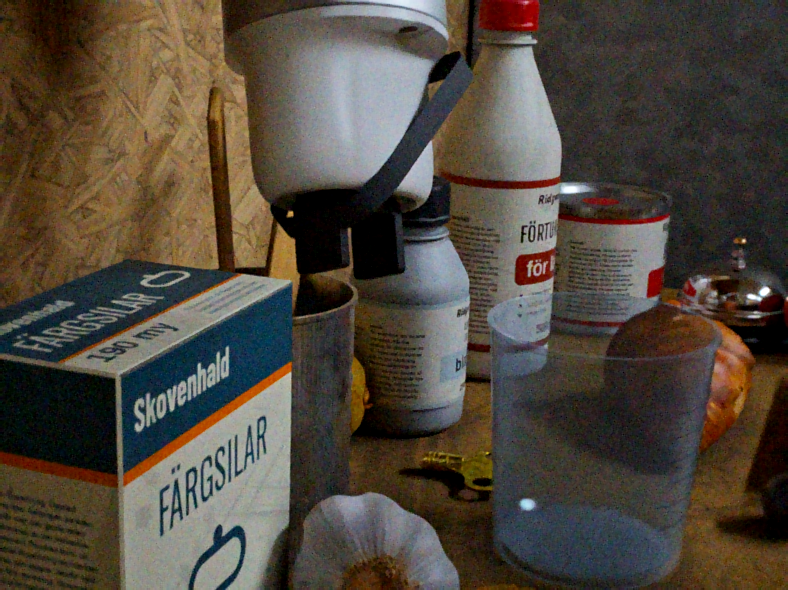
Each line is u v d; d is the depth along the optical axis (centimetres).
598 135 102.4
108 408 31.1
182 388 33.8
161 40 54.4
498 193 67.0
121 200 52.7
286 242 52.0
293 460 47.7
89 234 50.5
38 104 46.1
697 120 99.8
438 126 43.3
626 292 78.2
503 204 67.2
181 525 34.8
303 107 40.5
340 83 40.9
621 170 102.5
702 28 98.0
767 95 97.7
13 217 45.4
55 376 31.4
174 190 57.2
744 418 65.9
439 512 53.8
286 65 40.8
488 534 52.0
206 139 59.7
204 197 60.2
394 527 40.3
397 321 60.0
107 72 50.5
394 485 56.3
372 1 40.7
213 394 35.6
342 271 80.6
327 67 40.8
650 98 100.5
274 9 40.9
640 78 100.3
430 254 60.2
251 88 41.6
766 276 77.9
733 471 59.1
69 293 37.5
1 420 32.4
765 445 62.4
